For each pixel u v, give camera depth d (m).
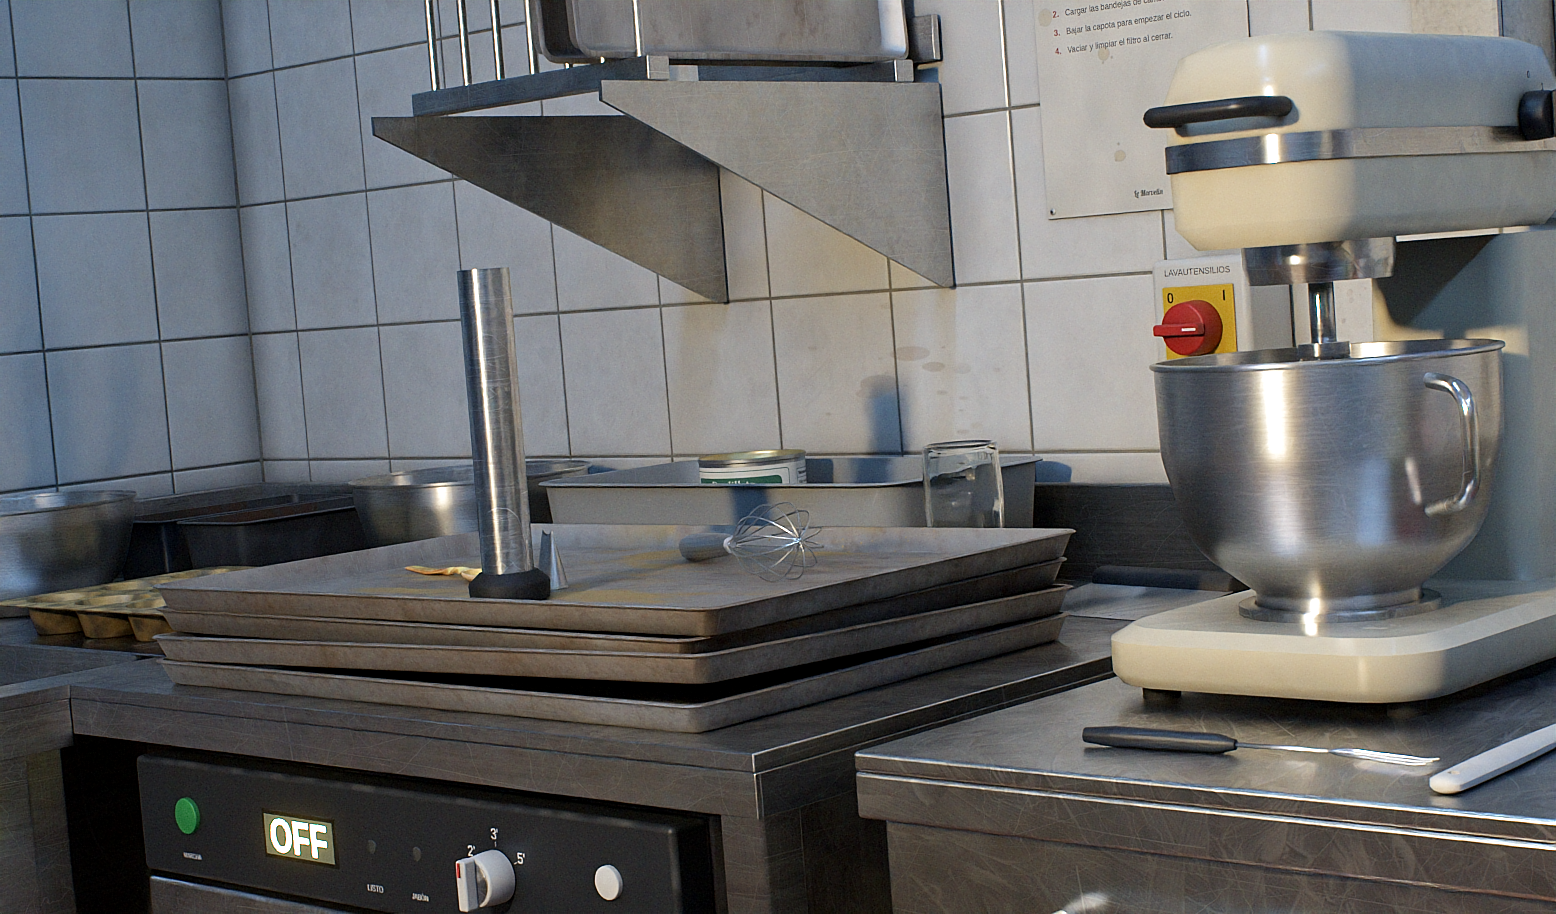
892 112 2.177
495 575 1.796
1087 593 2.022
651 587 1.836
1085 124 2.124
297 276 2.896
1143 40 2.075
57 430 2.784
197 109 2.919
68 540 2.465
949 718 1.623
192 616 1.934
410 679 1.878
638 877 1.587
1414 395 1.456
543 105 2.583
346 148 2.810
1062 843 1.399
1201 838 1.311
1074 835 1.368
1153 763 1.372
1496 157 1.586
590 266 2.560
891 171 2.175
